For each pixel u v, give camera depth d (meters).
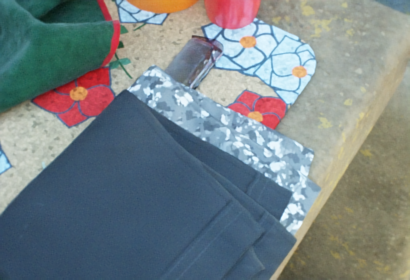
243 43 0.540
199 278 0.428
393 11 0.561
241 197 0.460
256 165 0.477
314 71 0.530
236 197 0.459
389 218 0.806
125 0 0.563
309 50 0.536
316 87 0.522
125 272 0.429
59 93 0.517
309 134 0.501
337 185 0.814
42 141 0.496
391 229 0.819
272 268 0.443
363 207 0.817
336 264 0.936
